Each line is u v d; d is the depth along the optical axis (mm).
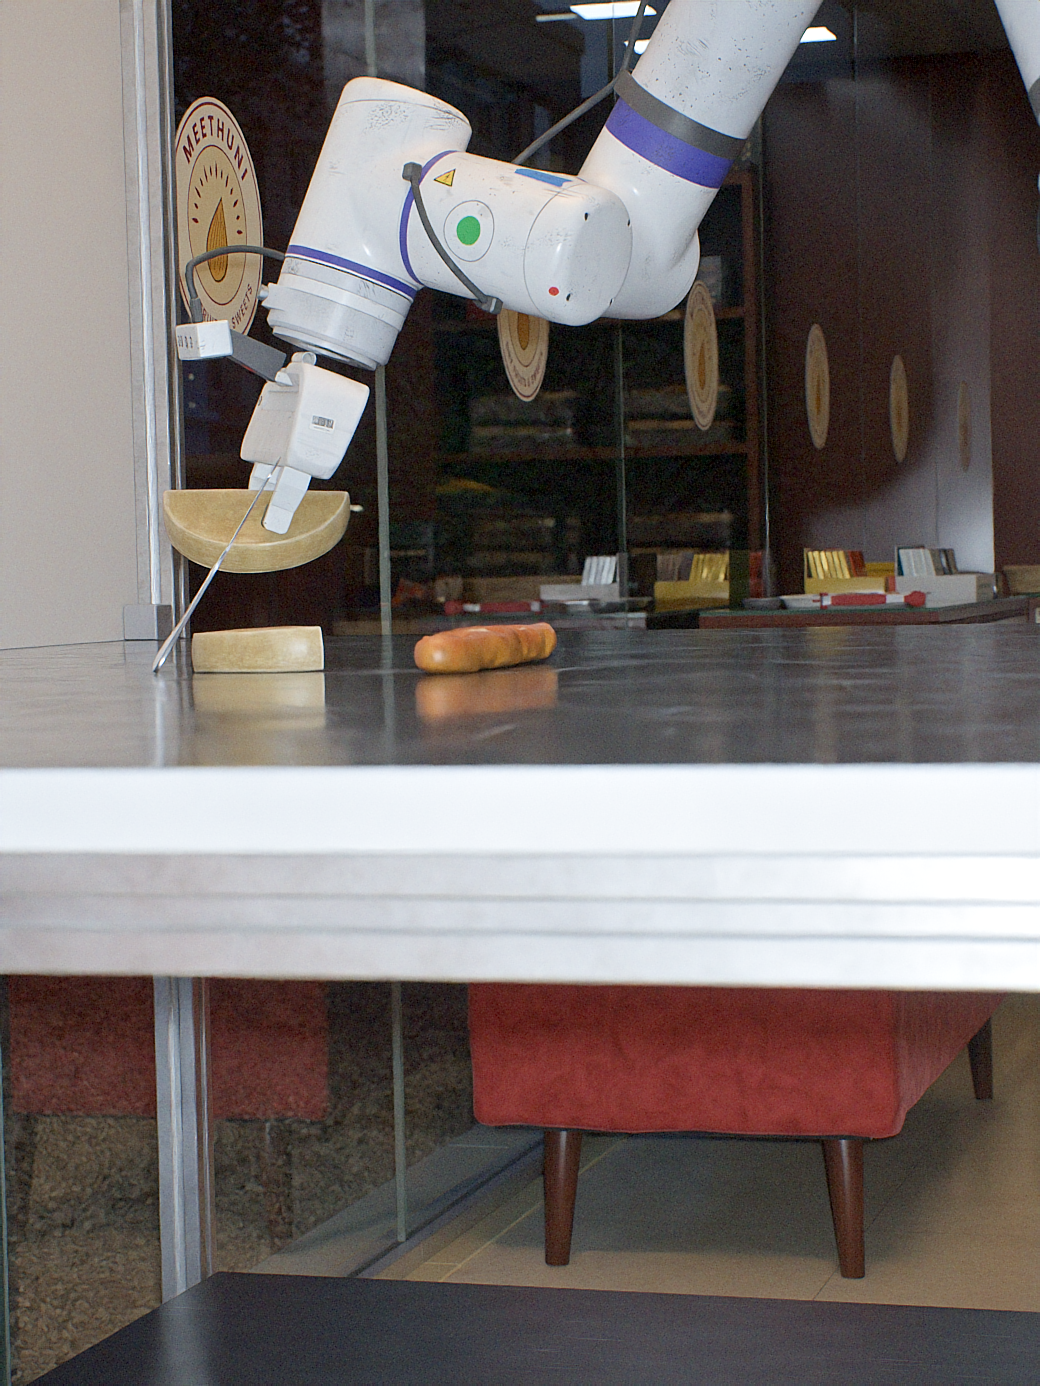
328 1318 2903
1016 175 10160
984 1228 4275
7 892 1076
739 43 2195
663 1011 3990
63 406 2912
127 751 1153
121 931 1063
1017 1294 3893
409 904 1042
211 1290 3028
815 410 7114
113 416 3020
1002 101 10161
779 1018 3948
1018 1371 2658
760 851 984
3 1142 2943
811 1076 3943
